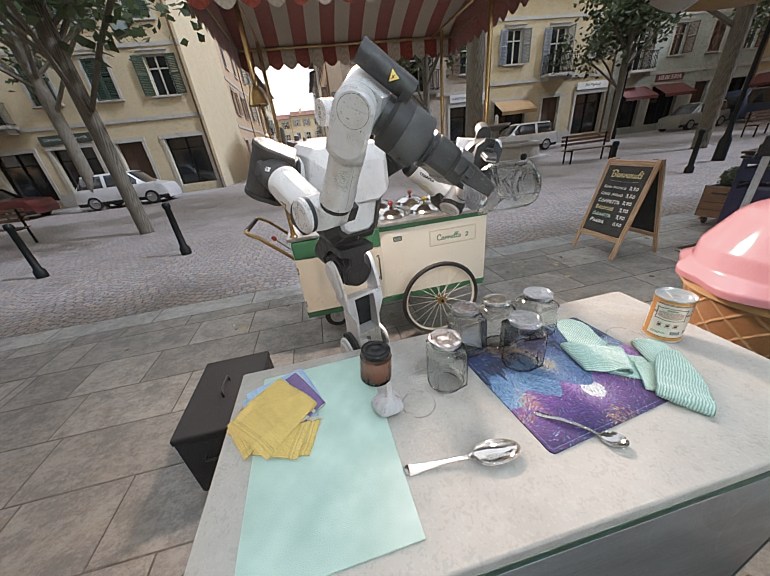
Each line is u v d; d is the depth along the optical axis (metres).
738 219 0.819
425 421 0.561
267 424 0.564
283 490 0.472
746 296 0.748
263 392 0.626
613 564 0.481
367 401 0.616
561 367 0.642
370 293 1.108
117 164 6.610
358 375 0.689
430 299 2.789
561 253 3.424
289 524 0.427
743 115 18.923
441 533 0.401
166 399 1.967
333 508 0.440
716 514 0.484
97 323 3.104
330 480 0.478
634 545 0.462
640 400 0.548
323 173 0.793
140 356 2.459
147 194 13.525
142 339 2.705
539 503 0.420
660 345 0.663
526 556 0.386
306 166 0.800
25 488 1.500
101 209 13.418
